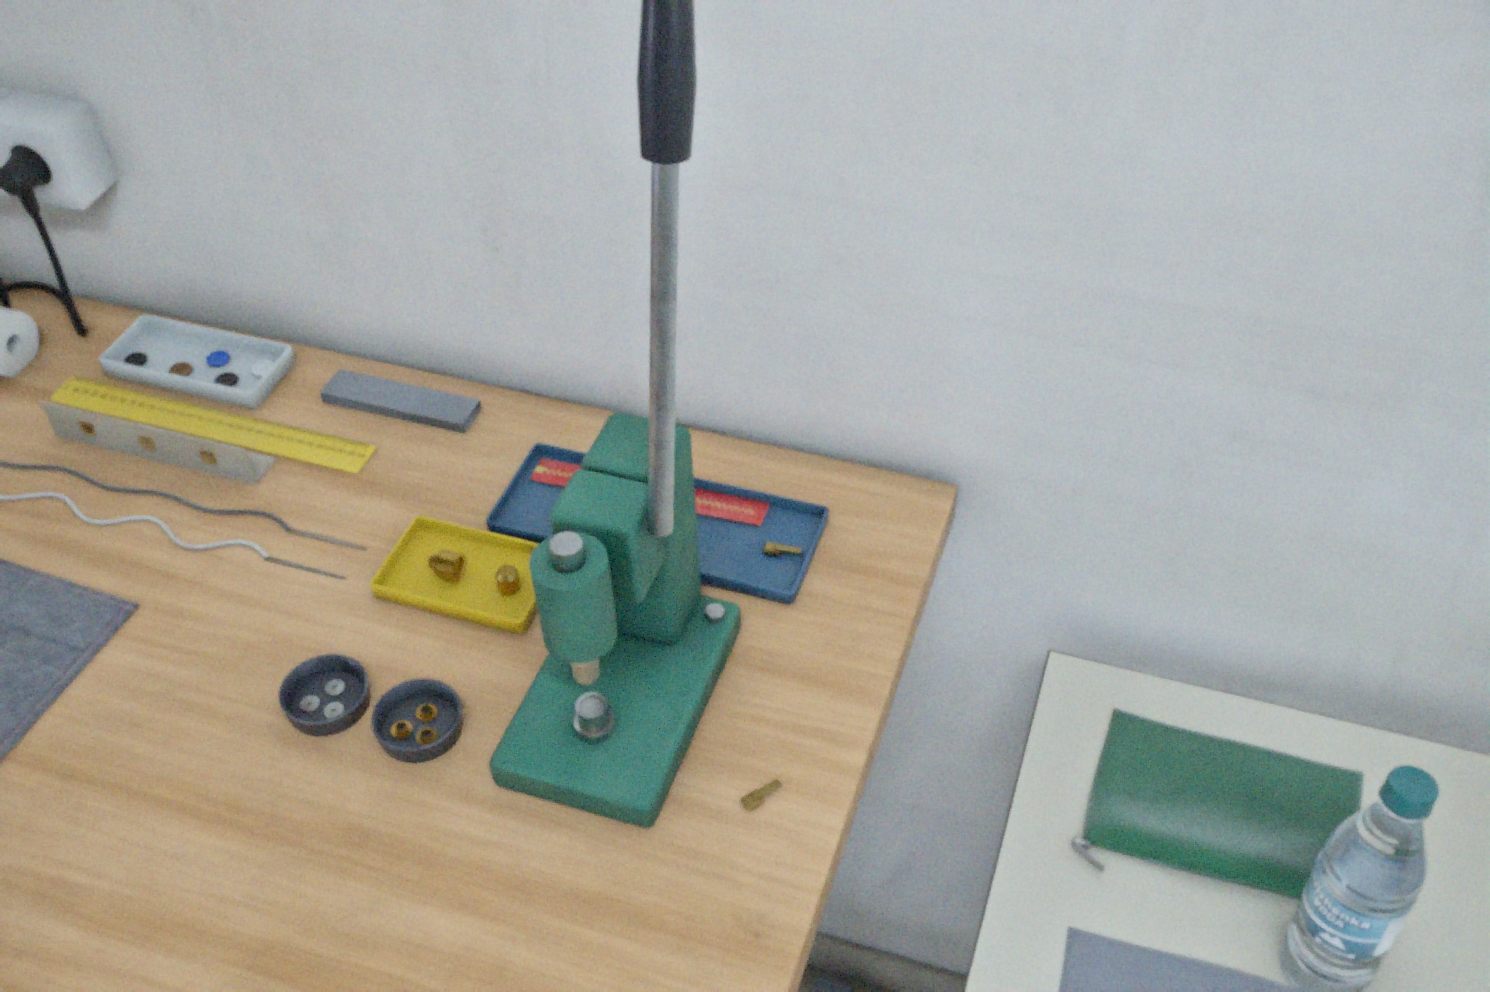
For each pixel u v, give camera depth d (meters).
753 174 1.091
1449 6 0.852
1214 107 0.940
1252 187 0.969
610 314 1.235
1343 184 0.947
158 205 1.323
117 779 1.038
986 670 1.394
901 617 1.125
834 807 1.008
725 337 1.211
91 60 1.228
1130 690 1.246
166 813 1.017
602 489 0.944
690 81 0.762
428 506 1.220
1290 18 0.886
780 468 1.242
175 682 1.097
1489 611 1.149
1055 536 1.244
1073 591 1.283
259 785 1.031
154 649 1.120
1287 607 1.214
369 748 1.051
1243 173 0.964
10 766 1.048
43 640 1.123
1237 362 1.066
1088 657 1.335
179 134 1.254
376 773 1.036
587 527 0.926
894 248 1.095
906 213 1.071
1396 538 1.129
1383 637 1.203
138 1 1.168
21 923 0.961
